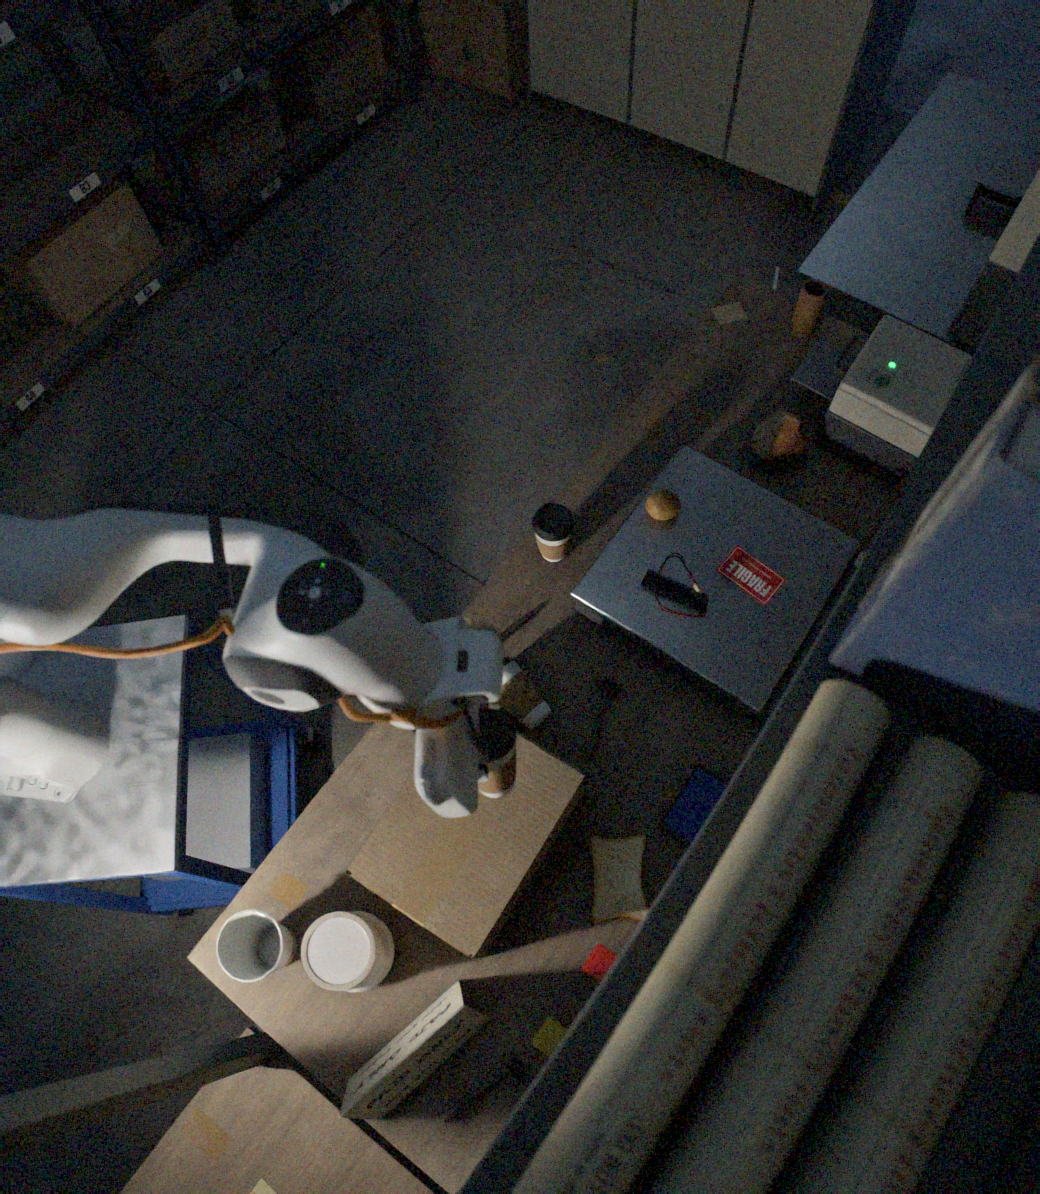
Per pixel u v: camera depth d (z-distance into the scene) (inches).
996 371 29.43
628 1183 17.60
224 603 26.37
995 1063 19.56
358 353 105.06
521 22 119.69
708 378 57.48
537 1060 39.30
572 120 125.34
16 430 103.75
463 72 129.87
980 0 137.12
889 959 19.22
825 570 46.96
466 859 38.72
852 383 48.32
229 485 97.09
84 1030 70.93
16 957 74.11
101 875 45.81
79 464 100.29
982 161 70.68
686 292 106.59
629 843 43.31
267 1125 48.38
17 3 75.33
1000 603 17.29
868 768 23.26
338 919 38.84
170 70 95.60
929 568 18.01
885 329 50.14
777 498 49.27
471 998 40.81
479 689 26.63
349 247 114.53
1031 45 130.12
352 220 117.23
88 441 101.86
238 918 39.56
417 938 42.30
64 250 96.25
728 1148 17.40
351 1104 34.62
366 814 45.40
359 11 113.82
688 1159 17.71
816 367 53.23
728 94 103.95
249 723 75.23
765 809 21.15
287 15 103.62
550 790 39.97
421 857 38.91
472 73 128.89
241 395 103.29
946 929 19.70
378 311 108.25
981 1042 18.19
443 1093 38.83
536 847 38.80
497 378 101.67
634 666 48.34
